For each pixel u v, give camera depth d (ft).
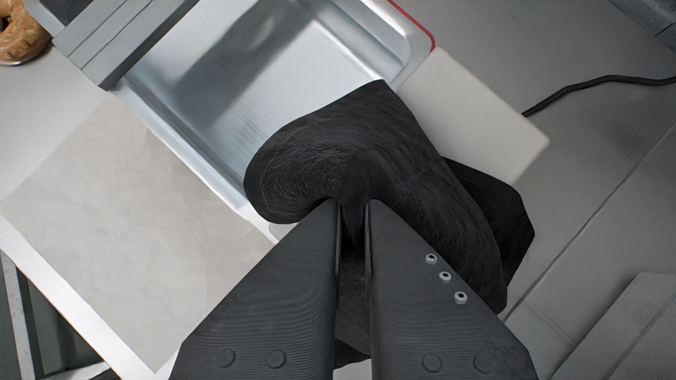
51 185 1.402
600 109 1.386
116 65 0.954
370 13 1.019
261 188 0.532
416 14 1.449
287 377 0.303
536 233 1.338
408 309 0.354
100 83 0.950
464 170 0.857
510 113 0.890
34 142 1.425
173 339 1.324
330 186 0.482
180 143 0.969
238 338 0.329
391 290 0.374
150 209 1.382
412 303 0.360
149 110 0.982
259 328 0.337
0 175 1.413
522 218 1.118
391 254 0.415
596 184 1.353
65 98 1.443
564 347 1.289
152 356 1.319
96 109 1.434
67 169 1.408
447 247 0.615
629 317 1.164
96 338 1.332
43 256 1.371
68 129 1.428
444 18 1.444
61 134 1.426
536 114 1.390
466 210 0.677
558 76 1.405
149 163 1.403
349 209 0.472
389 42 1.067
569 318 1.300
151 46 0.992
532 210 1.348
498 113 0.890
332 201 0.499
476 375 0.303
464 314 0.349
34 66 1.462
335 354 1.257
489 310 0.358
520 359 0.316
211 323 0.343
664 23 1.402
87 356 4.134
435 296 0.367
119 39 0.962
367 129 0.657
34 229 1.384
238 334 0.332
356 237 0.476
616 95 1.391
